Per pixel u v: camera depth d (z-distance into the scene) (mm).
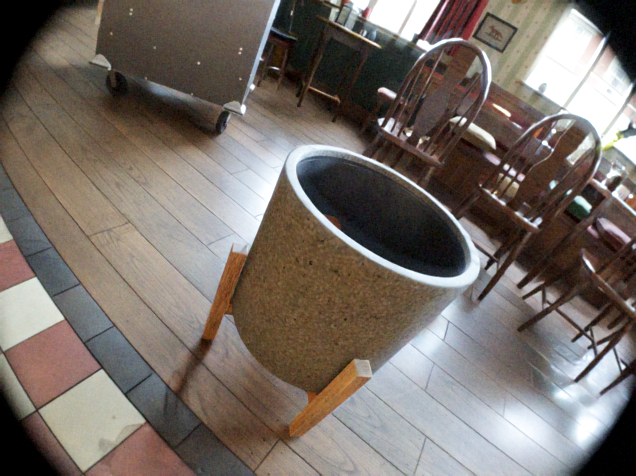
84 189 939
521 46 2266
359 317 449
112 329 668
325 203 760
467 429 866
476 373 1071
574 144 1052
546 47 2246
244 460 587
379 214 767
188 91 1474
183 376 663
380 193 742
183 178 1210
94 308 682
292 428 654
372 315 444
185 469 530
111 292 732
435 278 425
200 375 682
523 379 1158
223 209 1171
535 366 1258
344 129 2768
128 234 889
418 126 1291
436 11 2410
